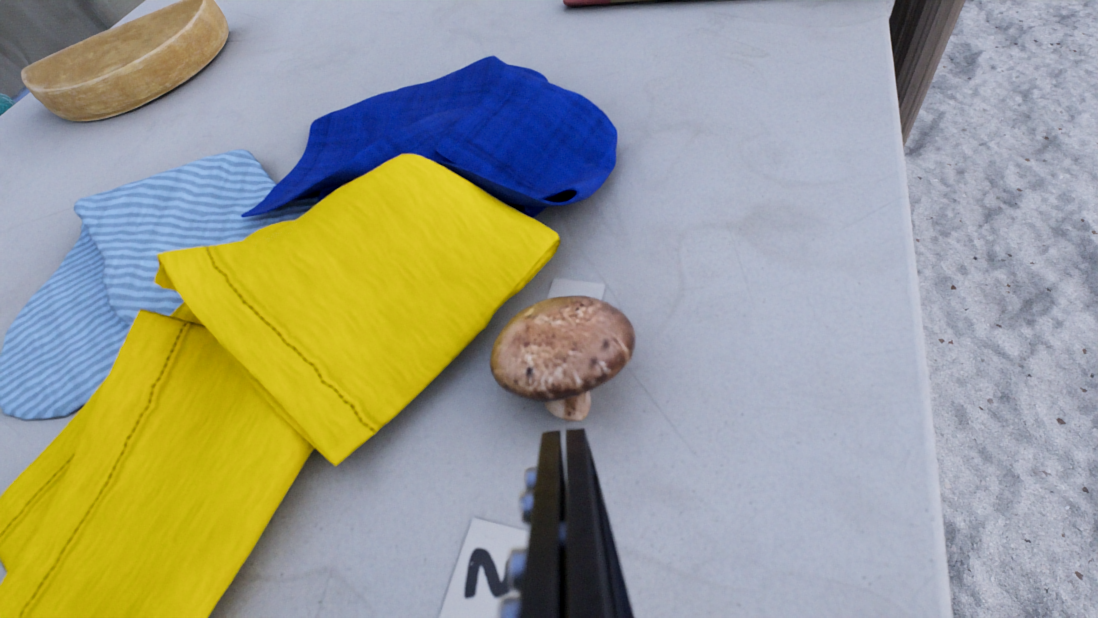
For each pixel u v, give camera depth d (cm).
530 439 18.9
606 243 23.5
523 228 22.2
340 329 20.3
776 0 32.4
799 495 16.5
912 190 123.4
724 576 15.6
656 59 30.8
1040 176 119.8
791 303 20.4
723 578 15.6
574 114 24.8
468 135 25.0
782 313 20.2
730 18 32.0
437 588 16.6
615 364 16.8
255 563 18.0
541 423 19.2
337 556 17.7
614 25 33.6
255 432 19.1
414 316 20.8
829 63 28.2
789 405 18.1
